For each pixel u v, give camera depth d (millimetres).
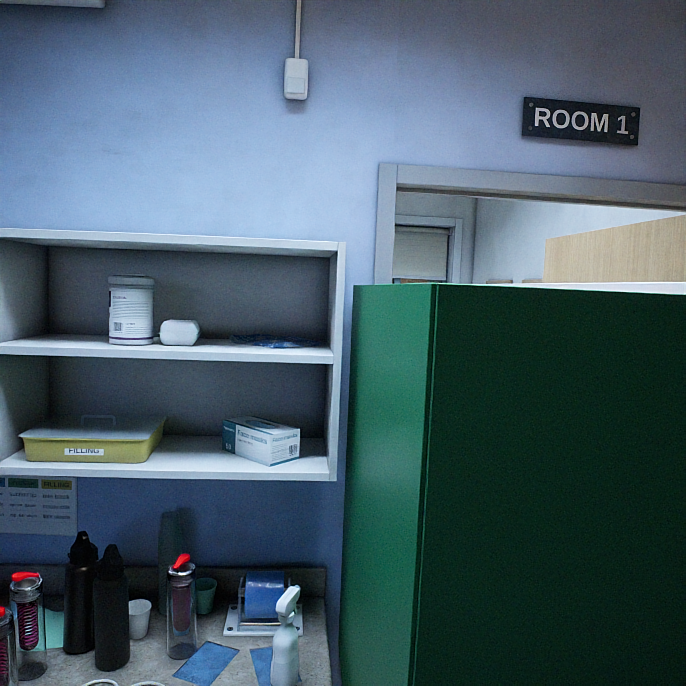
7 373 1295
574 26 1567
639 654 628
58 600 1556
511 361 582
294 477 1301
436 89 1552
